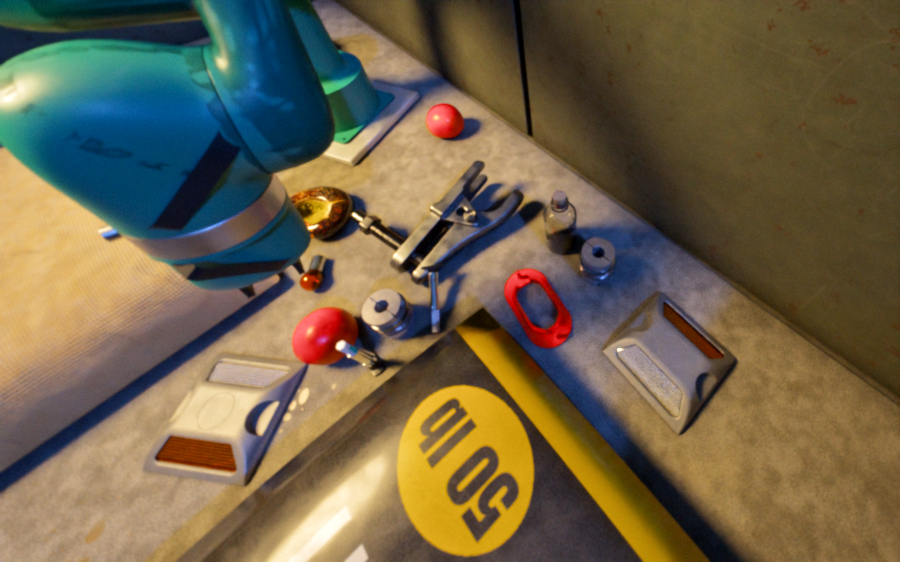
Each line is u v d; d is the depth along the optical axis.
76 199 0.166
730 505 0.304
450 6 0.514
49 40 0.632
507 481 0.249
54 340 0.313
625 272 0.435
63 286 0.328
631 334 0.374
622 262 0.443
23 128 0.142
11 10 0.157
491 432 0.267
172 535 0.293
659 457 0.324
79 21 0.173
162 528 0.296
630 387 0.359
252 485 0.313
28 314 0.316
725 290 0.421
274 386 0.345
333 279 0.431
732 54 0.268
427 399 0.284
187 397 0.346
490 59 0.522
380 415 0.280
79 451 0.328
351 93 0.537
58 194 0.388
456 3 0.498
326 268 0.439
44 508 0.304
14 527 0.297
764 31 0.243
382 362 0.374
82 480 0.315
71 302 0.323
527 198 0.505
